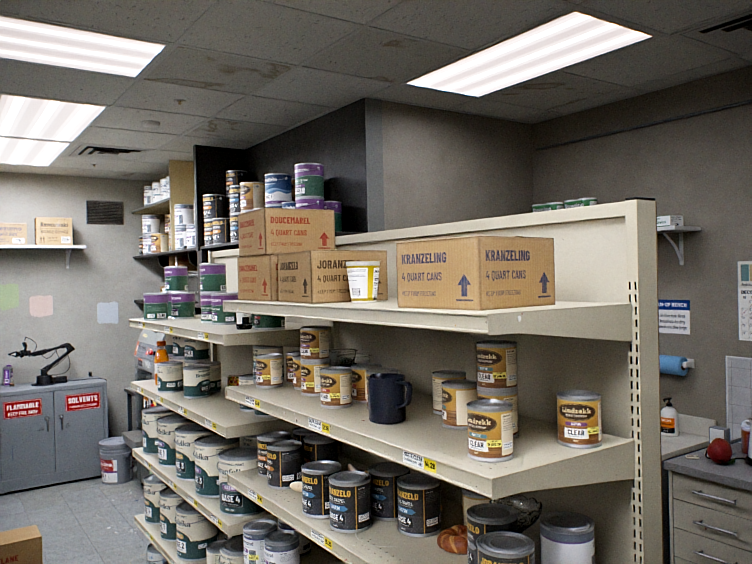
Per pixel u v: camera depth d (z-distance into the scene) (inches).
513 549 47.40
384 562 56.48
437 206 163.96
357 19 106.24
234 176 200.03
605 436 54.09
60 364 251.37
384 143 154.93
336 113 162.48
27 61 122.39
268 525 82.36
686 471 122.23
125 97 148.19
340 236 90.42
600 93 153.88
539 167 181.50
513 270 49.31
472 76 138.24
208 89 142.92
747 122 135.31
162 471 107.99
